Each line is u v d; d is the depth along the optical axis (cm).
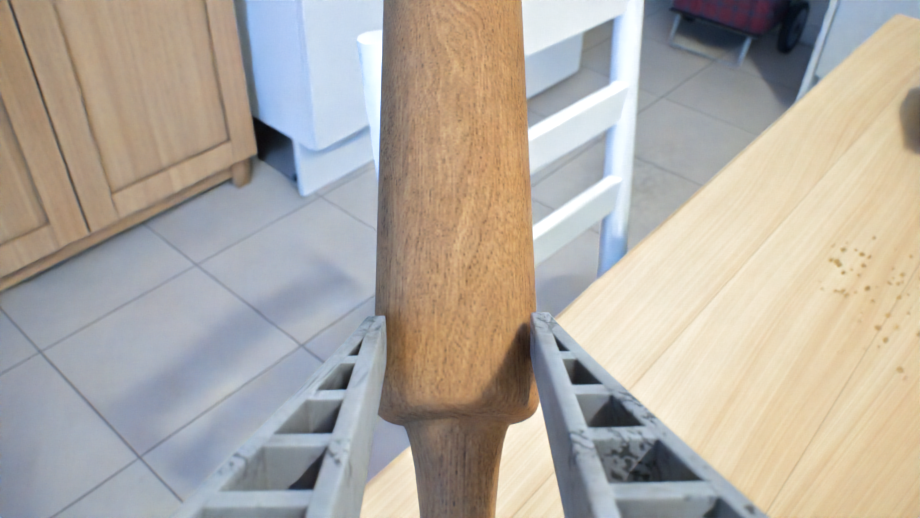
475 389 15.4
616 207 79.2
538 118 205.5
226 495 9.5
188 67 148.1
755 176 50.9
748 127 205.9
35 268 145.5
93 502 113.0
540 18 58.8
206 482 9.8
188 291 148.9
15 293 146.7
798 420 35.2
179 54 145.3
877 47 68.0
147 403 127.6
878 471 33.1
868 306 41.4
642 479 11.0
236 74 156.7
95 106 136.9
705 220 46.9
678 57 238.1
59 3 123.9
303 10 141.4
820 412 35.6
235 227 164.9
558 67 209.1
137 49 138.2
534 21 58.4
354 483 11.0
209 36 148.6
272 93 161.9
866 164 52.6
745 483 32.5
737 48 245.0
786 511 31.5
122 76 138.3
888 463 33.5
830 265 44.0
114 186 147.3
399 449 122.4
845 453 33.8
